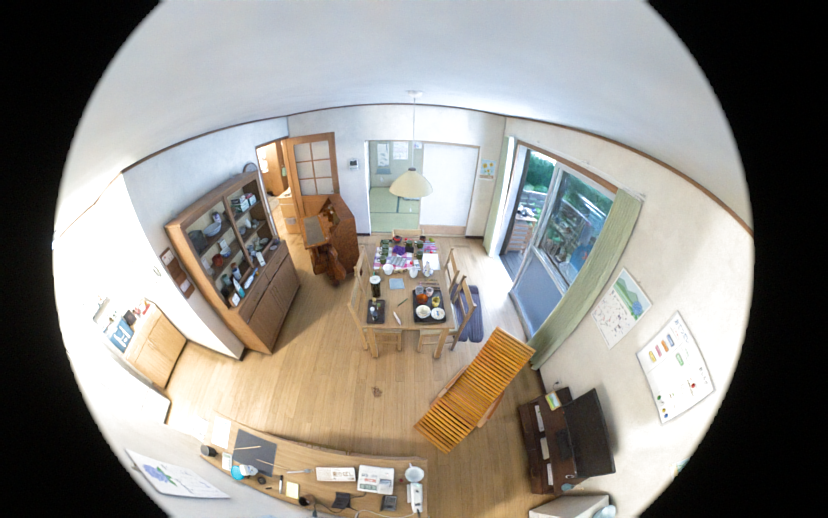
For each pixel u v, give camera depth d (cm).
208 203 130.2
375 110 287.8
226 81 30.9
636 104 20.1
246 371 190.5
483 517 75.8
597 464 51.4
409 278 232.7
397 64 52.7
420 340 219.8
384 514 53.4
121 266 100.2
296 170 336.0
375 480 69.9
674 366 37.4
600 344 116.1
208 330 156.0
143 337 109.3
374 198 593.5
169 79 12.1
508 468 116.7
